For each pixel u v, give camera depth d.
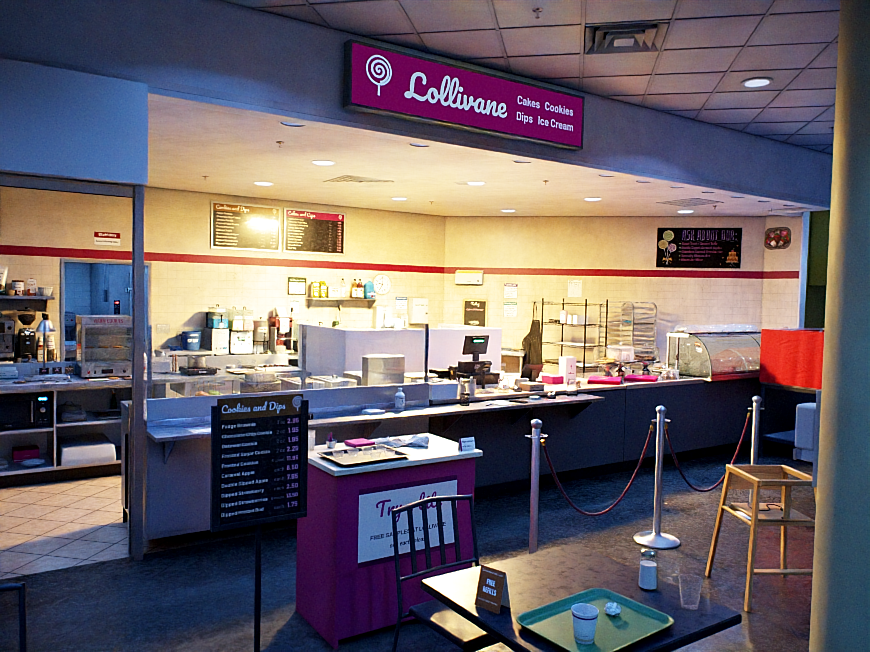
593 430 6.771
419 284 11.199
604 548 4.903
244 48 4.798
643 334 10.865
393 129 5.476
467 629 2.705
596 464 6.819
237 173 7.720
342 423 4.924
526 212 10.683
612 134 6.831
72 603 3.866
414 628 3.665
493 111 5.896
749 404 8.205
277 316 9.907
